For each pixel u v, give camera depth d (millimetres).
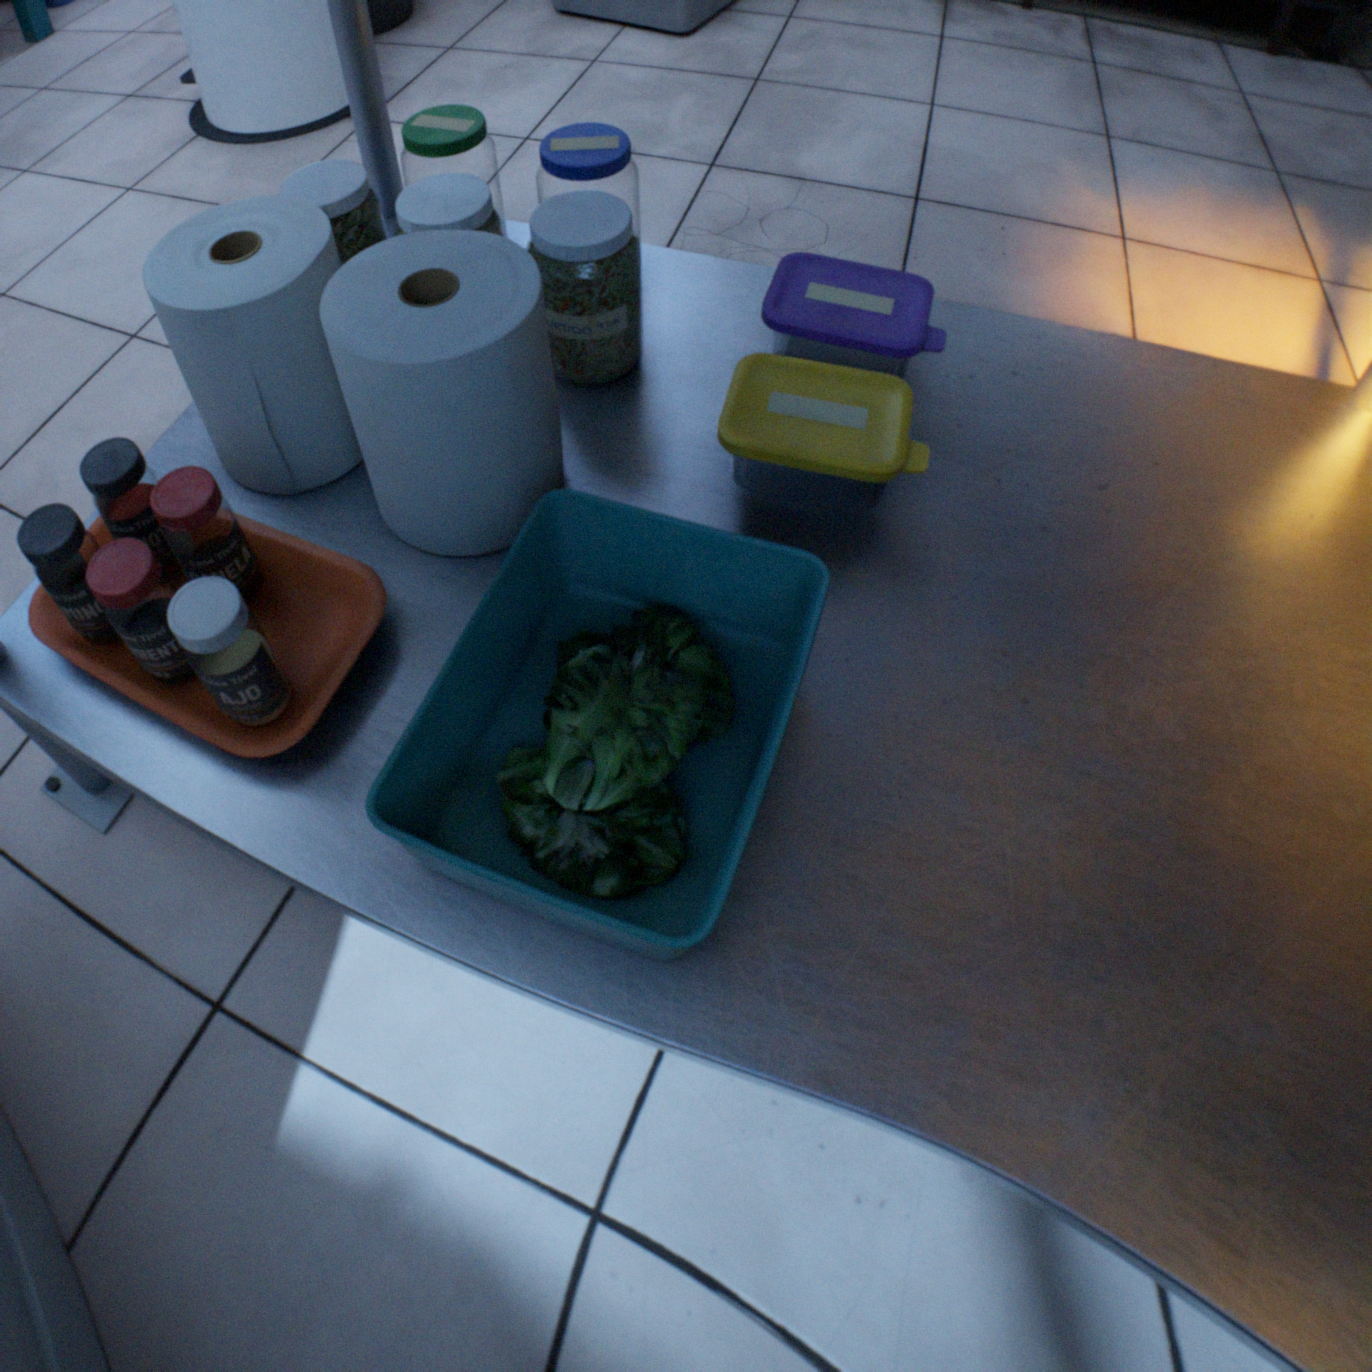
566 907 405
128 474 644
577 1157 514
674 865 488
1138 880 427
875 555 649
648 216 1409
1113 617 567
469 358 582
